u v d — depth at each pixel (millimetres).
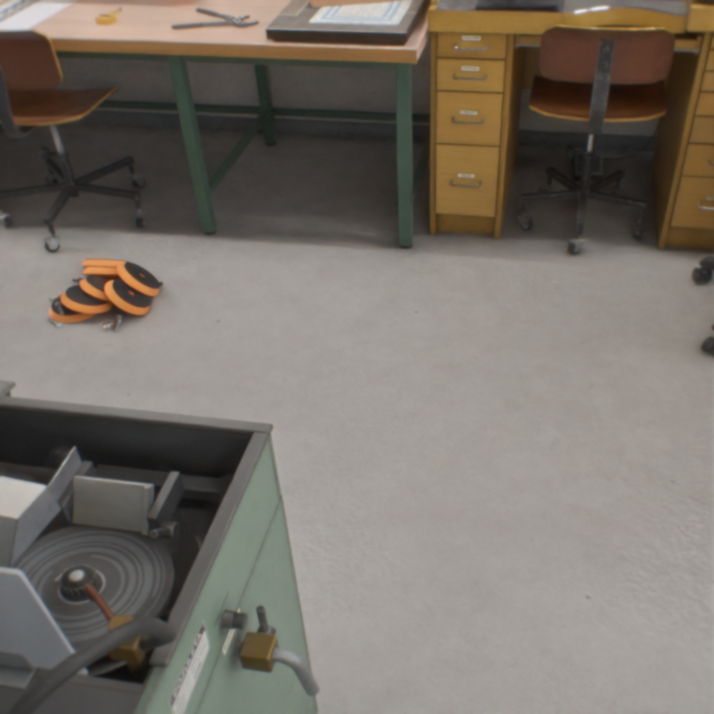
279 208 3326
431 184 3002
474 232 3135
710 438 2302
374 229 3183
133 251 3119
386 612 1919
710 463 2233
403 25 2568
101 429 1176
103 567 1063
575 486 2187
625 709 1728
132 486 1086
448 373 2542
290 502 2176
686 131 2716
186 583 939
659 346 2607
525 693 1761
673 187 2849
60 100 3042
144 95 3841
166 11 2878
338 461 2281
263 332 2723
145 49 2685
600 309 2760
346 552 2050
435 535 2081
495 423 2373
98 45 2704
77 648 977
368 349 2640
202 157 3004
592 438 2316
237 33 2690
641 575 1973
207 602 970
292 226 3219
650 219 3176
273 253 3079
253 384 2531
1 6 2974
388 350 2634
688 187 2825
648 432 2327
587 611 1905
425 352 2620
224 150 3729
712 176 2785
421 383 2511
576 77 2608
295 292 2887
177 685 907
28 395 2525
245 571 1096
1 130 3948
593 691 1760
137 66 3754
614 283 2869
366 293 2870
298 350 2648
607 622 1882
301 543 2075
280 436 2360
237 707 1129
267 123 3681
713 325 2530
